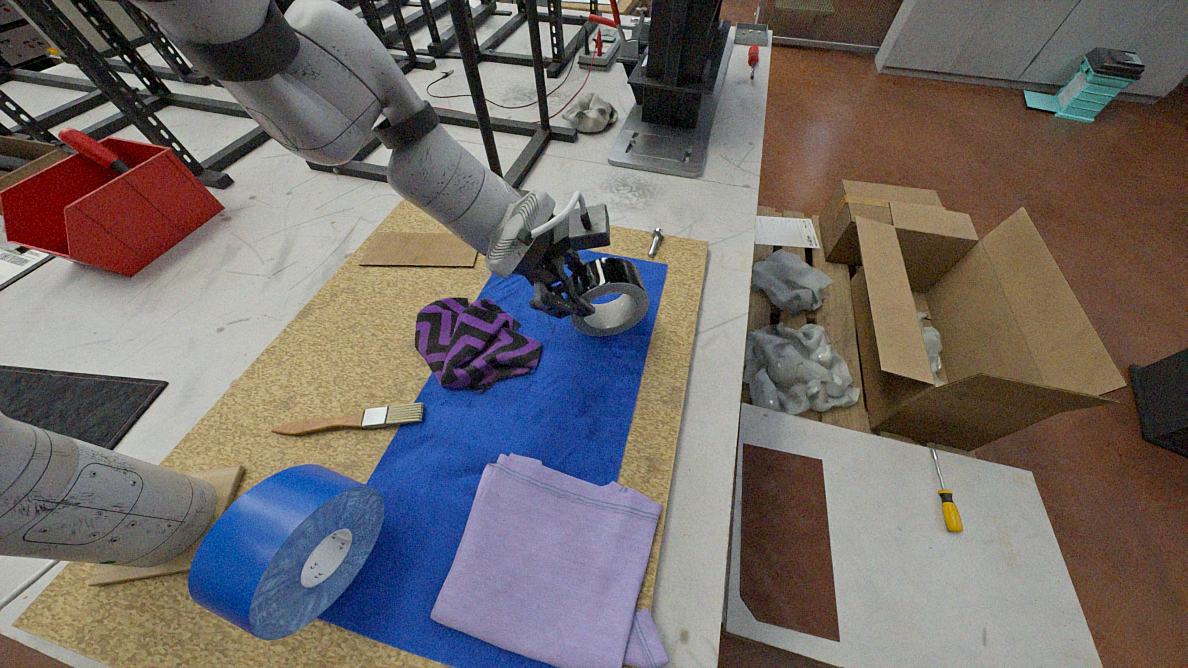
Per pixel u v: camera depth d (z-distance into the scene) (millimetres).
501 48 1276
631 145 937
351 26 257
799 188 2282
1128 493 1302
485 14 1409
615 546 413
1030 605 893
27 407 531
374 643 377
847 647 847
